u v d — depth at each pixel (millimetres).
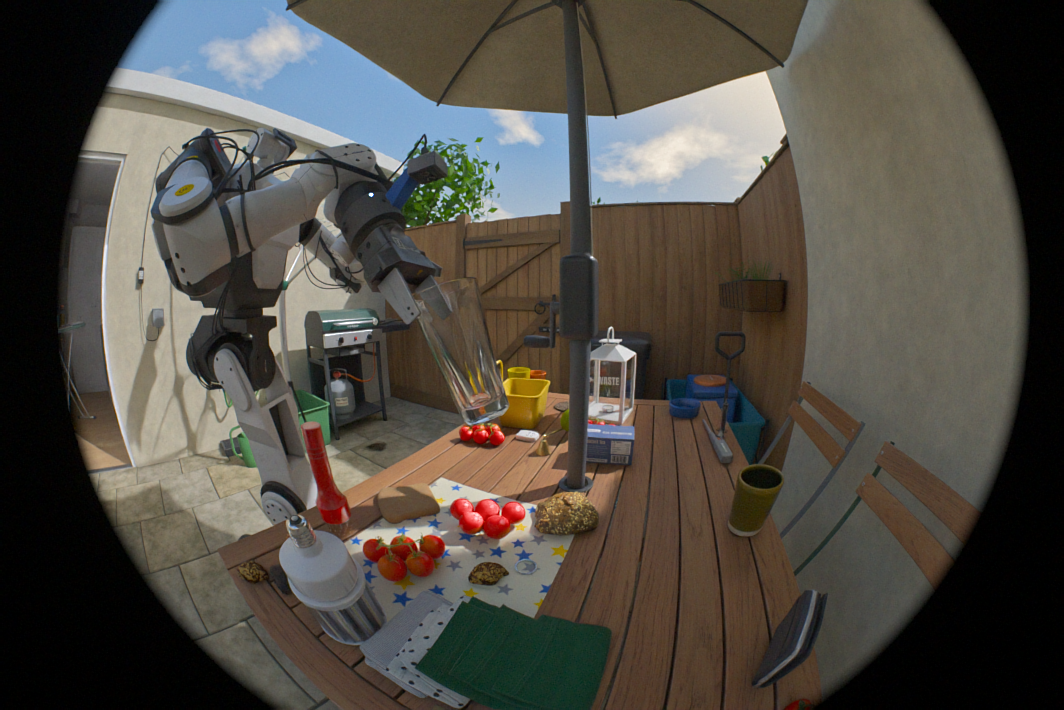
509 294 2584
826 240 762
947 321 196
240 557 163
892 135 294
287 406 526
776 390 1211
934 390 213
